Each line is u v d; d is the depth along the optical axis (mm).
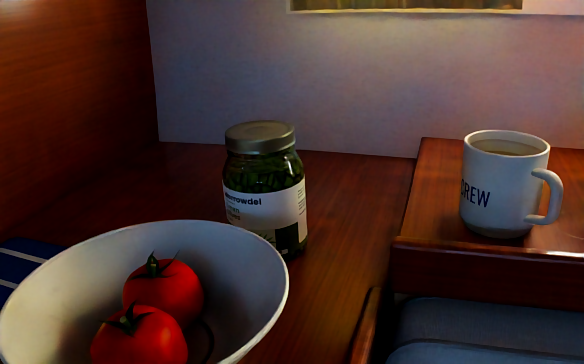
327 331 392
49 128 646
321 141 812
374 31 725
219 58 828
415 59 718
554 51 643
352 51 748
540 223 411
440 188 561
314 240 533
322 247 519
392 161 747
